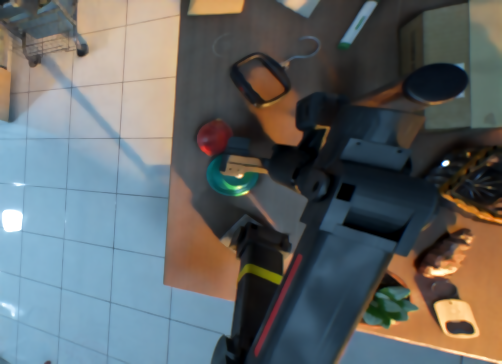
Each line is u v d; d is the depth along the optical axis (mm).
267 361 286
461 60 448
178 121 712
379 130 283
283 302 287
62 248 1686
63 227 1682
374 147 282
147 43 1445
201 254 688
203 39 684
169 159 1395
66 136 1671
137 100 1470
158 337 1423
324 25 578
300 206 597
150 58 1438
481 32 438
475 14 441
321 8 580
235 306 445
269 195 623
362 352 1067
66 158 1671
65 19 1417
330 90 574
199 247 690
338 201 257
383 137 283
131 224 1487
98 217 1575
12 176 1865
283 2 603
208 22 679
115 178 1528
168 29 1396
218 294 670
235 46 653
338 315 260
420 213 233
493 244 475
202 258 687
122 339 1512
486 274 479
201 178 687
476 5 440
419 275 516
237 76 624
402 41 517
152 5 1432
